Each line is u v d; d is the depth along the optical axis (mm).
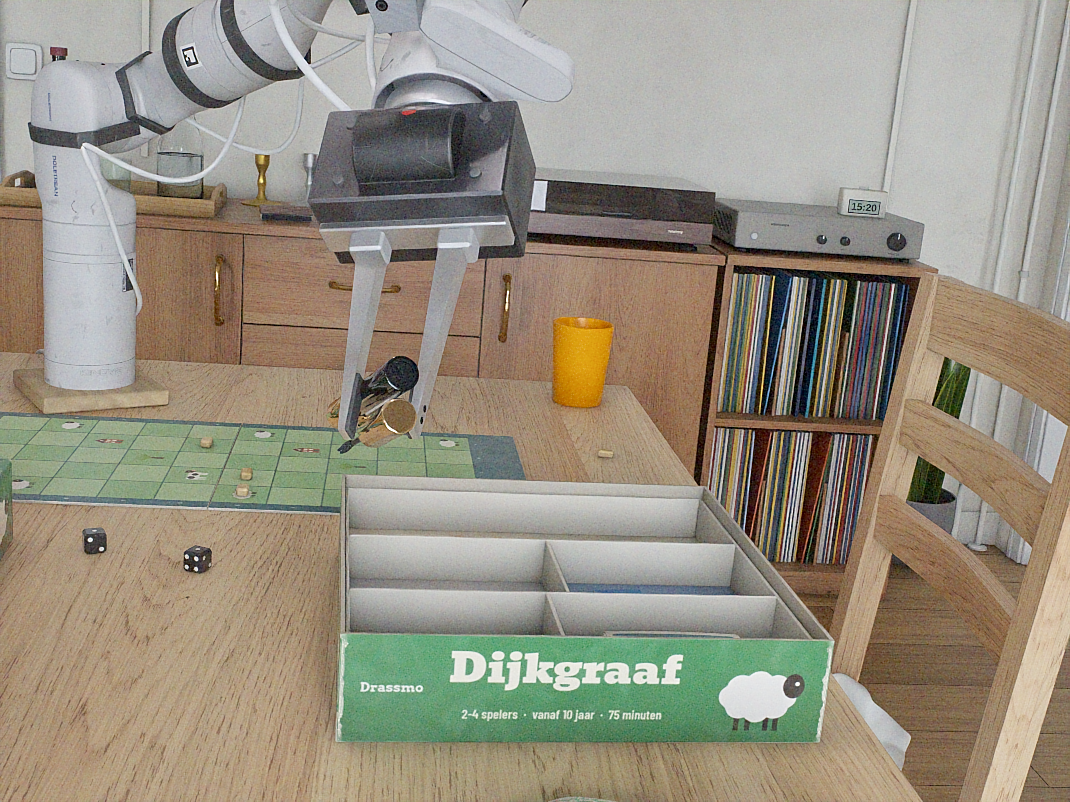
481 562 920
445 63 690
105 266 1333
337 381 1550
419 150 659
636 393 2821
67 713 746
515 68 688
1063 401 1118
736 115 3133
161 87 1297
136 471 1163
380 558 908
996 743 1108
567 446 1362
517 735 755
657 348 2801
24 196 2599
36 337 2653
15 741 713
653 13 3052
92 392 1350
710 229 2753
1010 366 1241
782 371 2931
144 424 1306
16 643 826
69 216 1312
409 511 1008
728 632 855
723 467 2975
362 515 1004
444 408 1470
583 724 759
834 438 2991
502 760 735
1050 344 1157
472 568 920
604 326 1547
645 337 2792
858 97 3154
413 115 667
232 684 796
